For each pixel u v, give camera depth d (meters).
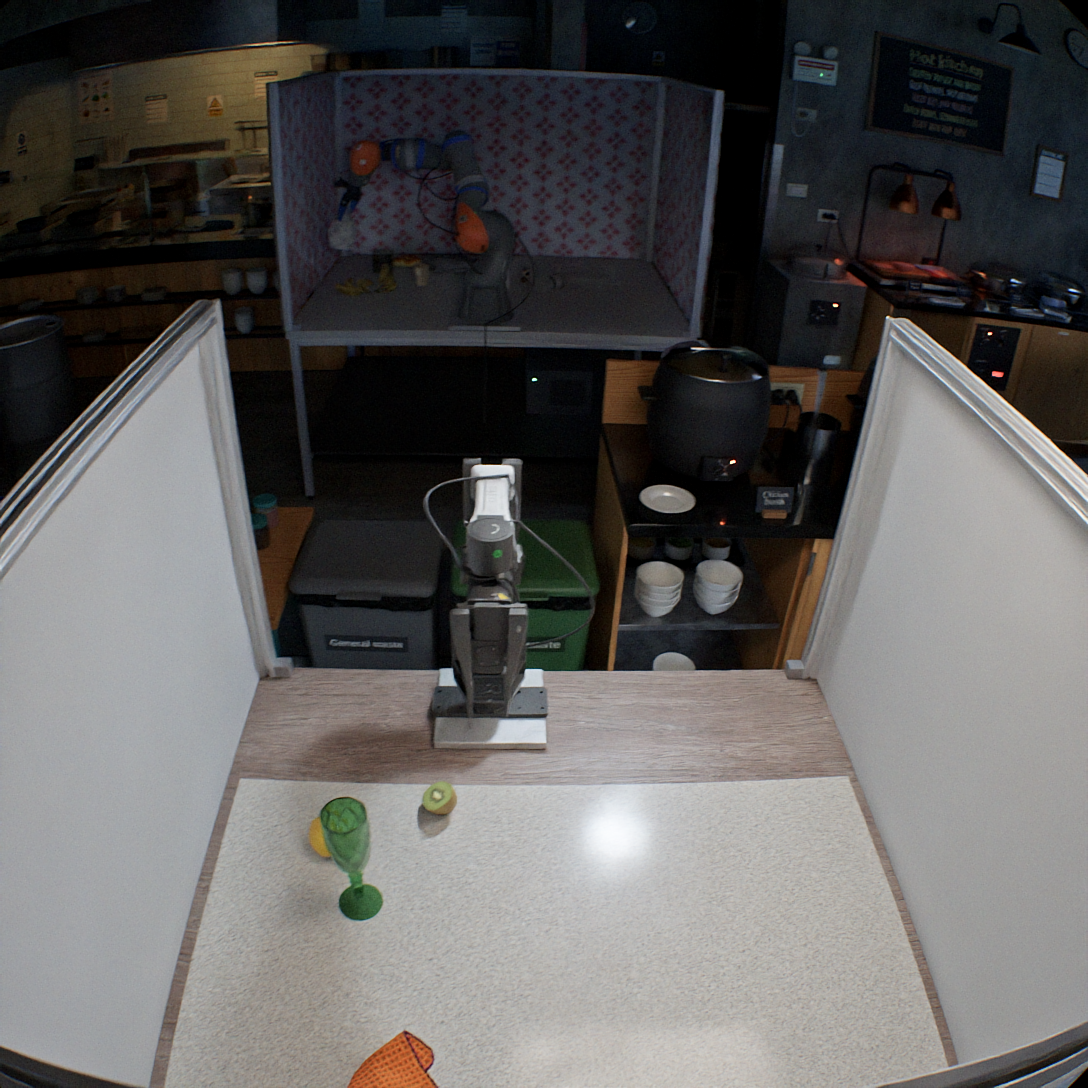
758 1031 0.975
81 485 0.818
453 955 1.070
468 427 3.931
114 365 4.946
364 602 2.269
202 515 1.209
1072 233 4.495
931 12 3.776
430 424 3.947
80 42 4.990
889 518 1.273
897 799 1.204
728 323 6.178
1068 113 4.046
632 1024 0.989
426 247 4.418
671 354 2.150
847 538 1.394
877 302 4.188
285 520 2.592
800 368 2.459
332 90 3.868
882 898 1.148
